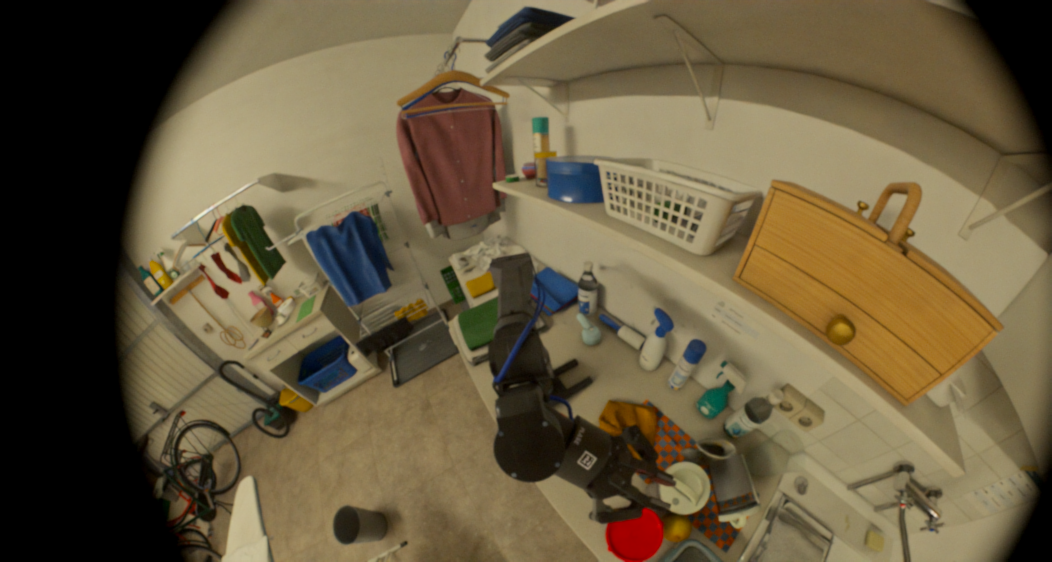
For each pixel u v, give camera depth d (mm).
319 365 1266
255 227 503
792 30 100
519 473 146
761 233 222
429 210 861
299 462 776
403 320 1323
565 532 933
